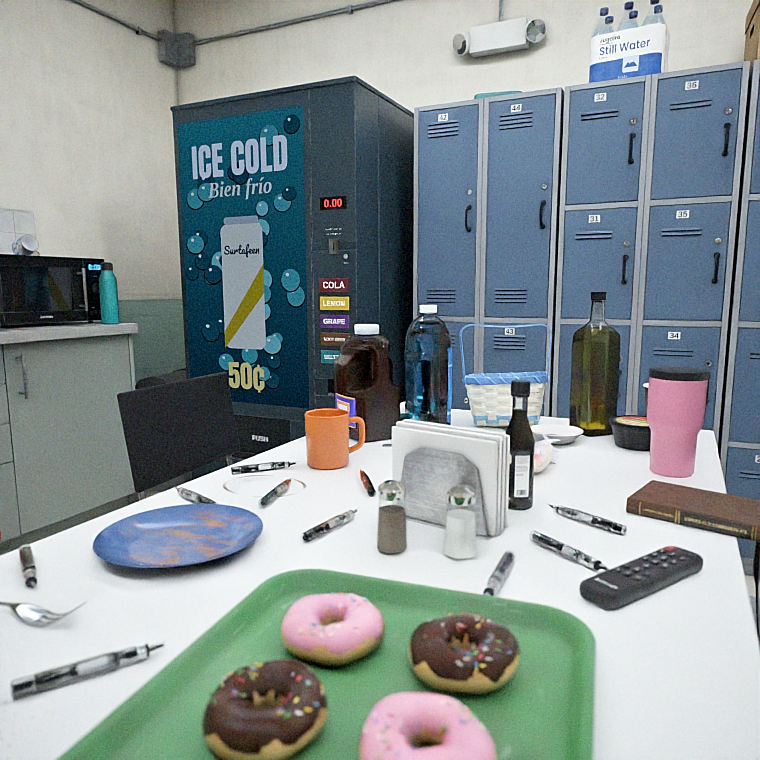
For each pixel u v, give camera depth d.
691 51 2.529
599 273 2.373
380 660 0.527
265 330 2.650
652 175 2.249
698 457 1.166
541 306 2.484
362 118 2.391
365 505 0.914
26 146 2.854
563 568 0.707
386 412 1.295
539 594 0.647
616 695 0.486
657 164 2.237
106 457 2.652
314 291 2.520
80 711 0.470
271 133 2.502
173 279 3.726
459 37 2.831
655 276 2.291
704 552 0.748
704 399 1.020
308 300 2.538
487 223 2.531
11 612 0.615
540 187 2.422
